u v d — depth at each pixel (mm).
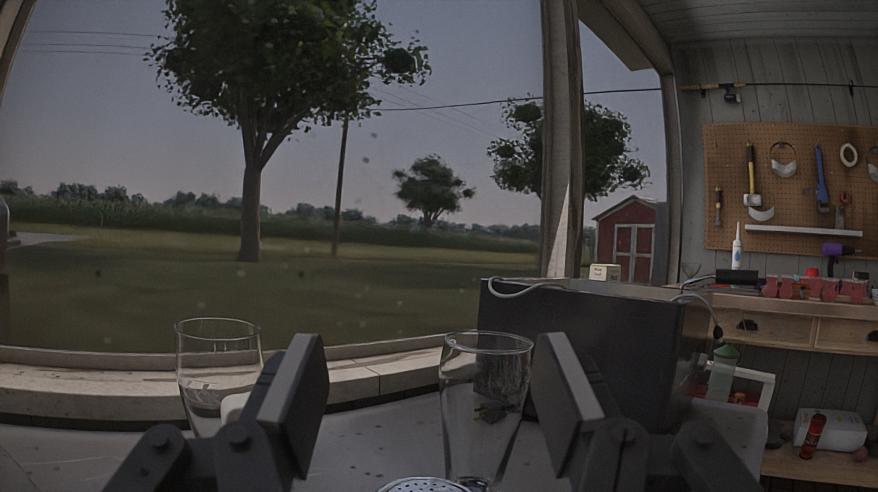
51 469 184
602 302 463
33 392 239
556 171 1023
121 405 329
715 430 63
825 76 1065
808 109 1193
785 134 1315
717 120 1642
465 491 229
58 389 273
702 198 1734
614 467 60
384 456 418
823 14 864
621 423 71
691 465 57
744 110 1509
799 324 941
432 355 721
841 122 1033
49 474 176
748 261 1523
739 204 1551
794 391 1217
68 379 308
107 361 385
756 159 1464
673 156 1876
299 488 325
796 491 863
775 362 1340
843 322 779
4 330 262
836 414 872
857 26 762
